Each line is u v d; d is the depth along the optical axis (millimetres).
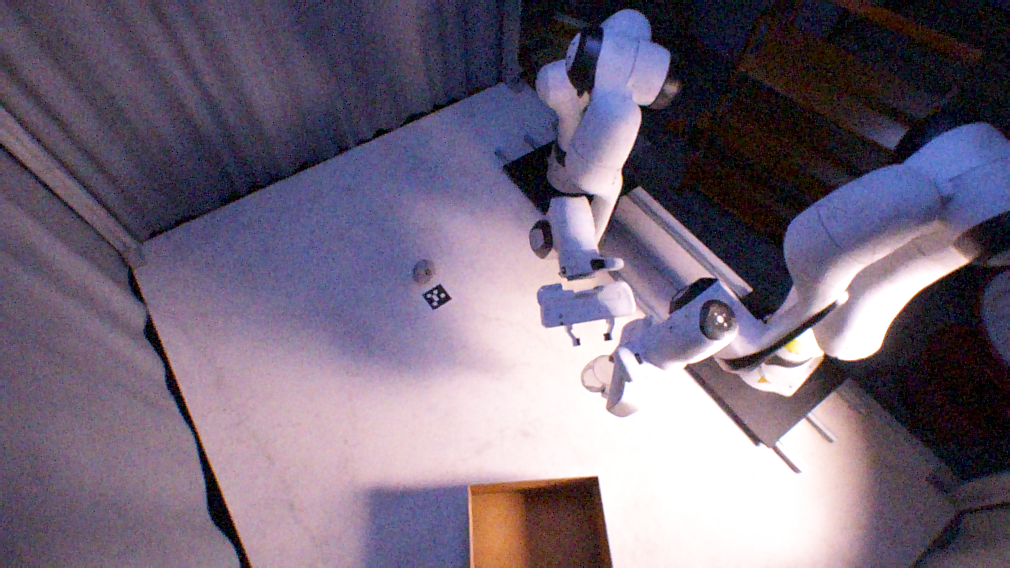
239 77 1269
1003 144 636
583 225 1071
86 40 1040
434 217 1494
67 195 1183
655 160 2776
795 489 1123
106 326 1055
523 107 1746
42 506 615
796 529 1081
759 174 2554
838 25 3180
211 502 1851
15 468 615
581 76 920
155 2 1069
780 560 1051
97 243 1272
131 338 1149
